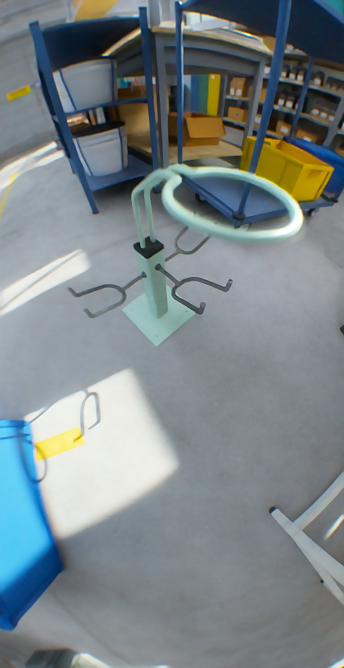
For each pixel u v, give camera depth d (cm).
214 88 155.4
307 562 26.7
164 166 84.9
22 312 68.5
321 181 61.3
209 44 25.4
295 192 64.9
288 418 48.9
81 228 87.8
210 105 188.2
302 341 58.4
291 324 61.1
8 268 80.8
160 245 36.4
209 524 38.1
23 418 51.7
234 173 17.3
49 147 208.2
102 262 76.1
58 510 39.8
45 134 243.3
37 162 169.2
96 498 42.2
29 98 154.7
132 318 64.0
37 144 253.1
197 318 63.6
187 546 35.3
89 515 39.8
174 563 32.8
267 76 89.8
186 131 81.9
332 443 43.8
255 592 24.2
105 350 60.4
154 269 40.8
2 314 69.0
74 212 95.7
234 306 64.8
